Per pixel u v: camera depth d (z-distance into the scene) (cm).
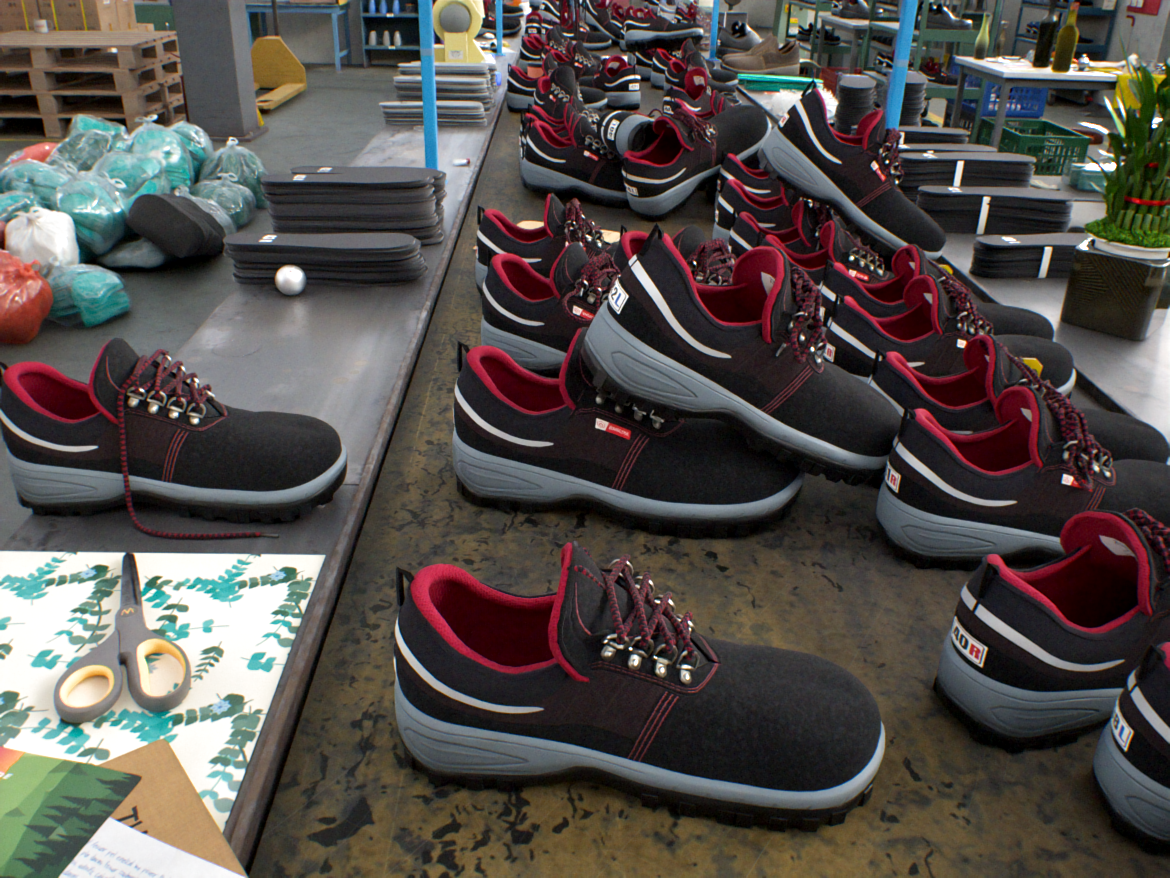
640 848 56.7
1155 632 62.1
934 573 82.3
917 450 79.8
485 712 57.3
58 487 85.5
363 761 62.2
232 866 52.9
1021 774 62.3
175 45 700.0
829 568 82.7
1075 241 157.1
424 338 130.5
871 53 971.3
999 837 57.8
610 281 113.0
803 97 133.2
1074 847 57.2
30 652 70.5
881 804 60.0
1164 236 129.1
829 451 82.4
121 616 72.2
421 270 147.9
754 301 82.4
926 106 788.3
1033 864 56.1
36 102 682.8
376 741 63.8
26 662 69.5
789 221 154.6
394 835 57.1
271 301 139.0
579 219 135.4
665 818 58.7
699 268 117.8
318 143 637.6
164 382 85.4
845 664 71.7
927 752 64.0
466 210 189.4
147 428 83.9
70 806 57.5
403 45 996.9
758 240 131.0
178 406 85.1
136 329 335.4
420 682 57.3
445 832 57.4
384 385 114.1
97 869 53.6
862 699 58.5
